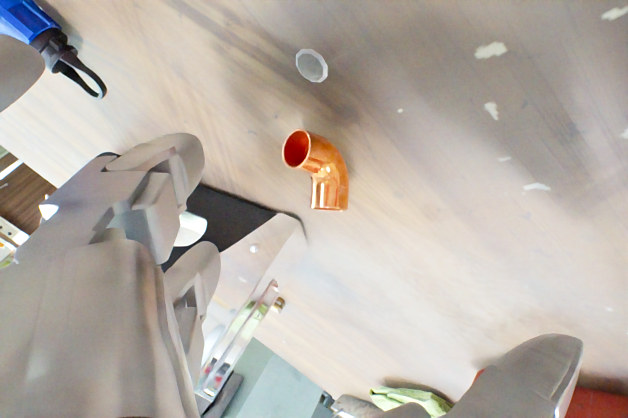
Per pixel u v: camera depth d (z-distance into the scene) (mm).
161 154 128
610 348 183
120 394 50
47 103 327
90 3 186
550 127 115
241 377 1798
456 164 145
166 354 62
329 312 368
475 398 77
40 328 56
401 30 116
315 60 140
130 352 55
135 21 179
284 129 183
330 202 162
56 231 82
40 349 53
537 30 97
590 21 90
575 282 160
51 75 277
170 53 184
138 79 218
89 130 324
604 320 169
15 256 74
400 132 147
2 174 4249
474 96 120
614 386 207
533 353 89
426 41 114
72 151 400
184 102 211
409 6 109
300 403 1830
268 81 163
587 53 95
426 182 161
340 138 167
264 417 1721
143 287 67
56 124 358
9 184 3060
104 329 57
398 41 119
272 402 1755
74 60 209
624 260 138
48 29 203
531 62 104
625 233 130
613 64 94
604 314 166
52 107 328
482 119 124
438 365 324
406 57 122
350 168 180
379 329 331
